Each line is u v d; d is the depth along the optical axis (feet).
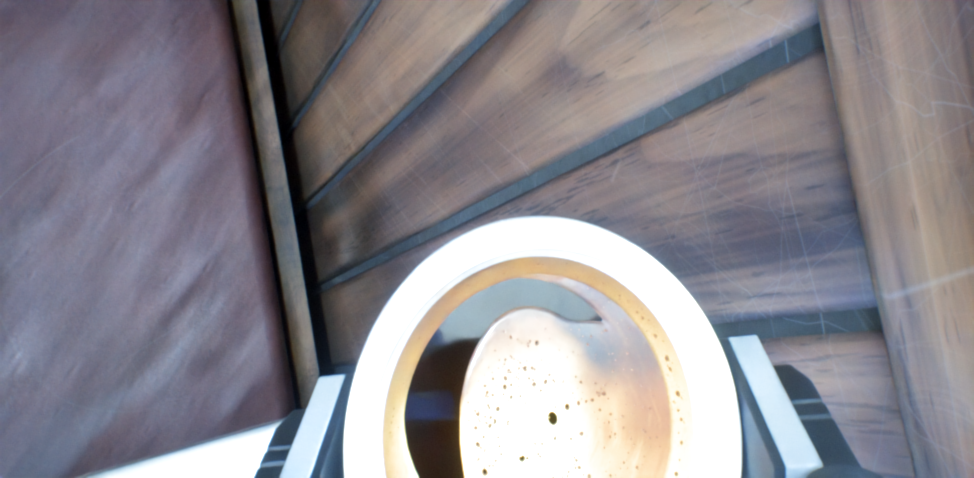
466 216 1.410
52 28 2.008
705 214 0.854
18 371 1.892
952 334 0.565
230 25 2.211
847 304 0.713
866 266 0.689
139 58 2.079
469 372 0.481
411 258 1.669
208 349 2.060
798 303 0.760
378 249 1.857
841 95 0.618
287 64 2.366
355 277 2.055
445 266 0.432
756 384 0.445
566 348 0.483
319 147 2.185
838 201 0.704
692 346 0.448
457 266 0.433
